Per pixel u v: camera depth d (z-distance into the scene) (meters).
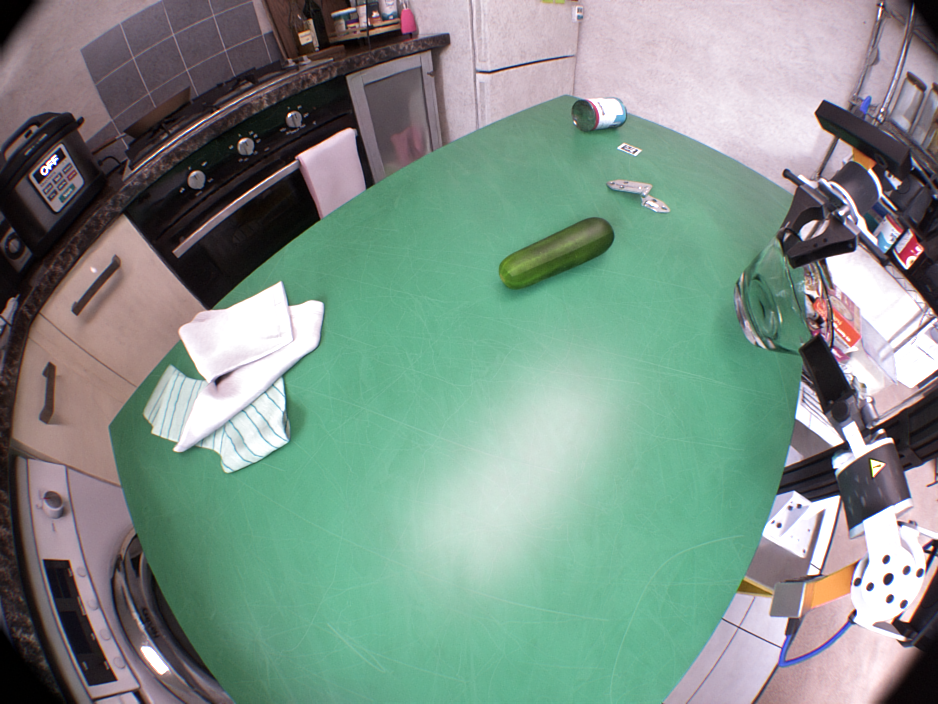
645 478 0.244
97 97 0.356
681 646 0.155
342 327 0.349
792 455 0.394
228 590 0.193
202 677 0.152
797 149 0.667
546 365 0.311
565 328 0.332
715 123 0.856
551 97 1.053
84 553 0.159
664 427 0.267
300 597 0.199
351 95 0.662
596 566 0.209
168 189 0.446
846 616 0.362
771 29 0.430
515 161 0.526
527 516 0.238
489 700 0.150
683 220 0.428
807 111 0.542
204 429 0.261
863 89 0.303
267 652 0.163
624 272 0.371
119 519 0.275
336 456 0.271
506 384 0.303
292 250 0.432
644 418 0.274
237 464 0.252
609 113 0.558
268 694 0.136
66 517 0.166
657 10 0.659
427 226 0.434
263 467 0.264
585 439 0.269
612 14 0.776
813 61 0.396
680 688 0.464
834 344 0.731
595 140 0.579
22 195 0.181
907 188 0.113
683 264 0.377
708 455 0.247
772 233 0.419
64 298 0.320
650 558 0.206
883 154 0.099
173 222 0.513
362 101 0.698
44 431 0.204
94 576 0.150
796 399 0.260
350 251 0.417
